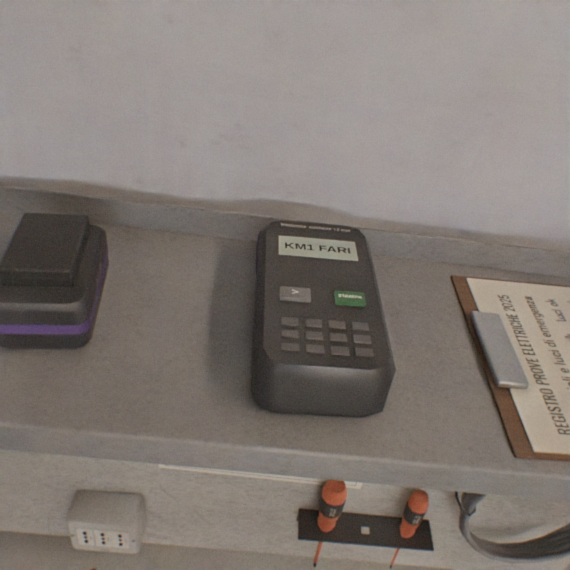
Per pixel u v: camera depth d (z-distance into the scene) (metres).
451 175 0.611
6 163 0.613
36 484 0.862
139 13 0.521
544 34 0.525
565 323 0.557
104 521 0.831
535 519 0.890
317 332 0.432
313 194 0.628
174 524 0.920
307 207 0.638
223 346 0.482
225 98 0.566
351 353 0.422
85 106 0.574
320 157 0.602
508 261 0.617
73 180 0.624
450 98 0.562
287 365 0.405
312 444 0.416
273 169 0.611
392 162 0.603
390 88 0.557
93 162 0.611
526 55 0.536
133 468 0.833
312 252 0.516
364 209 0.638
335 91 0.560
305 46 0.536
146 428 0.409
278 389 0.412
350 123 0.579
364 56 0.540
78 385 0.432
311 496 0.866
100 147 0.600
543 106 0.565
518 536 0.920
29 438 0.406
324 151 0.598
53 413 0.410
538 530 0.908
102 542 0.862
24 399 0.416
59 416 0.408
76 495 0.856
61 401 0.419
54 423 0.403
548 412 0.463
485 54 0.536
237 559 1.015
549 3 0.509
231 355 0.475
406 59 0.541
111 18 0.524
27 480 0.856
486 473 0.419
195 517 0.907
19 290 0.435
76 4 0.518
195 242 0.594
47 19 0.526
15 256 0.440
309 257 0.510
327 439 0.421
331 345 0.426
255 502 0.878
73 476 0.848
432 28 0.524
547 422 0.455
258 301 0.466
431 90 0.558
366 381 0.412
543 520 0.891
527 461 0.428
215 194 0.630
